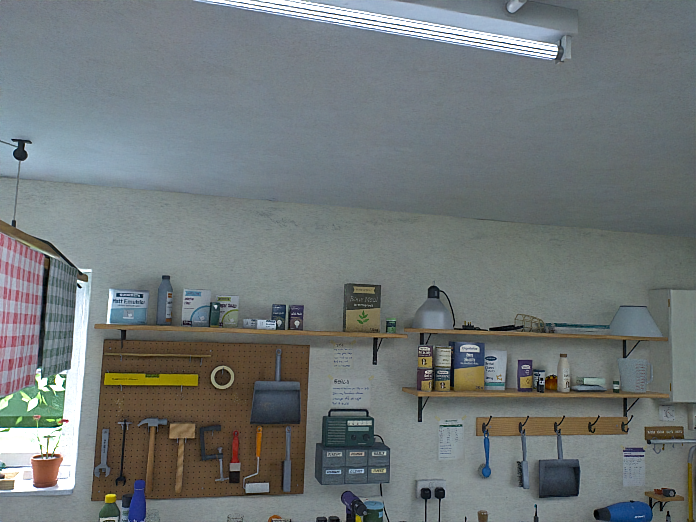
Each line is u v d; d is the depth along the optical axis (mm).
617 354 3429
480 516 2914
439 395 2895
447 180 2453
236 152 2157
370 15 1026
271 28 1233
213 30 1251
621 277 3480
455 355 3023
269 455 2856
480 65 1370
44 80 1554
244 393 2852
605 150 1972
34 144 2151
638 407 3432
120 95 1640
